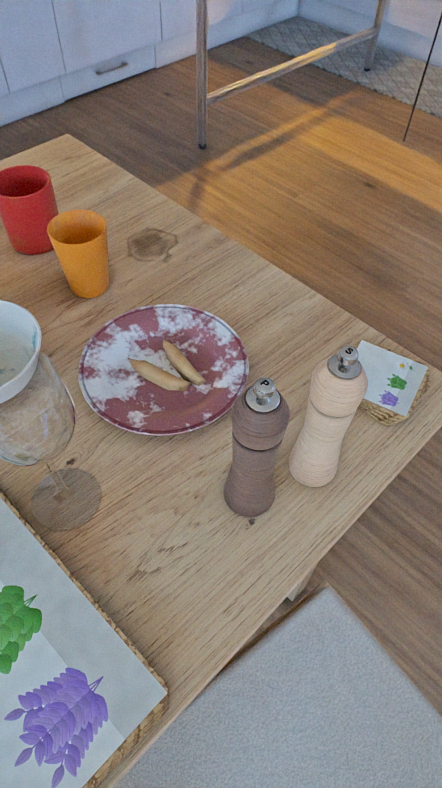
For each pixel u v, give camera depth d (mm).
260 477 491
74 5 2356
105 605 491
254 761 647
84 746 409
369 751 656
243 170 2324
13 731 413
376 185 2280
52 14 2312
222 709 679
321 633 737
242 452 459
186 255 797
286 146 2456
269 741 659
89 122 2543
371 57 2901
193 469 579
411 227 2105
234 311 728
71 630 459
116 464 580
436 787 636
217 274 773
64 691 431
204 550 525
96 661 444
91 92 2731
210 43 3084
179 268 779
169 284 758
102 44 2553
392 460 592
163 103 2679
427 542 1320
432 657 1162
